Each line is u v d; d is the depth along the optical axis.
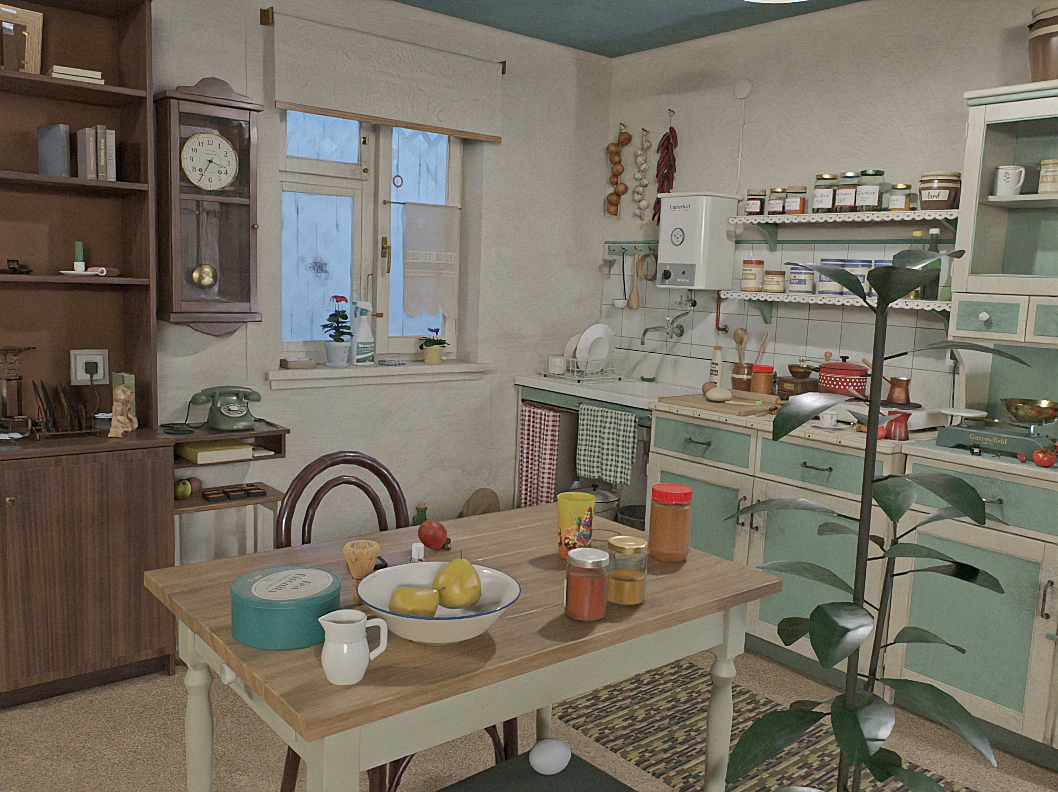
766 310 3.692
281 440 3.266
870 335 3.383
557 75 4.159
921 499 2.746
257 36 3.264
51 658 2.636
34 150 2.842
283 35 3.267
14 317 2.867
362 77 3.479
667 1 3.402
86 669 2.704
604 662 1.573
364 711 1.199
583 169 4.335
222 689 2.816
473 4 3.543
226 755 2.440
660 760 2.498
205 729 1.692
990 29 2.996
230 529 3.444
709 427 3.303
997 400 3.032
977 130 2.735
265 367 3.448
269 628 1.353
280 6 3.302
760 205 3.604
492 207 4.024
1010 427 3.004
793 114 3.597
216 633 1.411
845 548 2.906
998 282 2.711
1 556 2.519
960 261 2.796
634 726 2.682
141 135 2.815
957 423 2.965
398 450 3.878
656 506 1.853
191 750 1.691
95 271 2.893
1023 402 2.674
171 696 2.757
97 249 2.995
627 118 4.305
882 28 3.288
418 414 3.919
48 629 2.621
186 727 1.690
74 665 2.680
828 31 3.458
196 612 1.492
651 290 4.235
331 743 1.227
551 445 4.079
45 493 2.568
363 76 3.482
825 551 2.964
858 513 2.855
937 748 2.637
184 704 2.711
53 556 2.603
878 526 2.804
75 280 2.694
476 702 1.397
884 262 3.169
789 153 3.621
